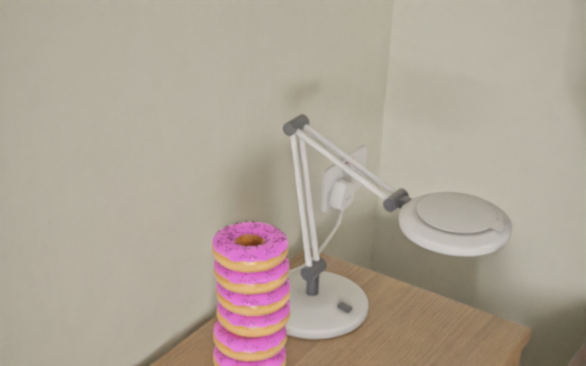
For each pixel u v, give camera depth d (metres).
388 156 2.212
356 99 2.060
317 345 1.740
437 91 2.096
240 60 1.694
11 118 1.312
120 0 1.419
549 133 1.999
